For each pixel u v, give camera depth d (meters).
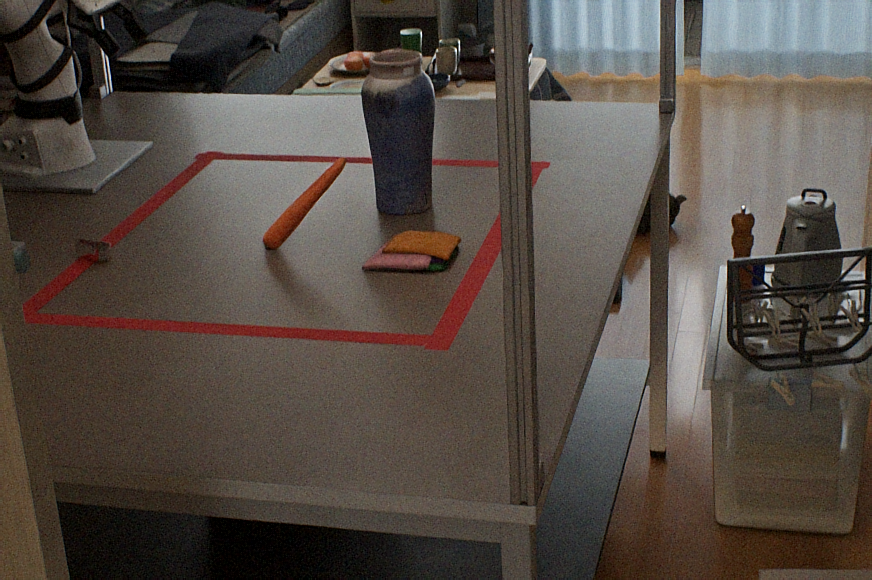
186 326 2.296
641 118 3.115
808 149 5.388
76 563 2.796
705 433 3.582
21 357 1.089
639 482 3.397
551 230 2.576
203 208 2.762
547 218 2.628
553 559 2.730
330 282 2.422
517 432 1.751
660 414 3.441
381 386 2.084
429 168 2.673
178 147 3.097
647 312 4.212
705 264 4.497
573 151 2.946
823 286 3.075
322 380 2.109
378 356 2.169
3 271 1.059
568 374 2.088
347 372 2.128
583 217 2.624
